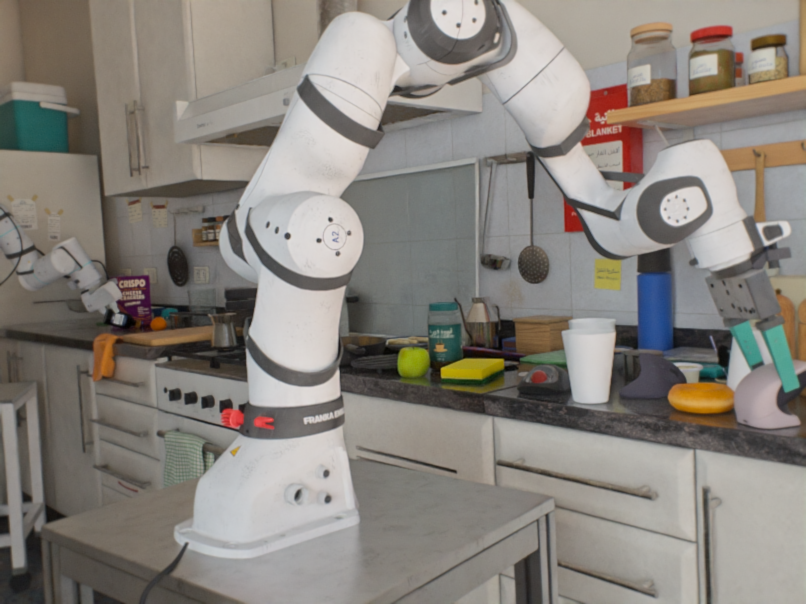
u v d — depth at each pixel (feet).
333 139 3.041
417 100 6.722
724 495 3.821
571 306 6.748
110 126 10.514
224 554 2.744
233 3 9.242
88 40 13.632
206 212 11.148
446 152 7.671
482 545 2.824
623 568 4.269
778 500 3.637
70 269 9.969
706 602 3.796
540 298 6.979
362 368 6.093
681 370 4.655
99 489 9.637
